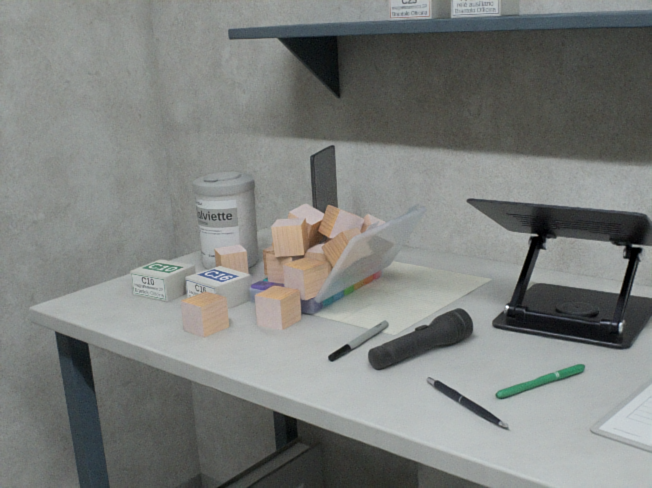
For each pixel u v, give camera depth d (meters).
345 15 1.574
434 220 1.560
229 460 2.181
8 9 1.657
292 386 1.029
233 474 2.186
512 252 1.468
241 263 1.459
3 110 1.680
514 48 1.368
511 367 1.049
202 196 1.480
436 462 0.874
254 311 1.300
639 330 1.125
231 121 1.851
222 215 1.477
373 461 1.830
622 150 1.293
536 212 1.084
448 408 0.950
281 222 1.314
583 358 1.063
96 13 1.820
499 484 0.827
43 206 1.784
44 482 1.883
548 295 1.278
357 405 0.970
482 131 1.446
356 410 0.957
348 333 1.190
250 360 1.114
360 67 1.582
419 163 1.550
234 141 1.861
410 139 1.549
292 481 1.589
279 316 1.210
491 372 1.038
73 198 1.841
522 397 0.967
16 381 1.791
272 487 1.545
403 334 1.175
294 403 0.998
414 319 1.228
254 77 1.770
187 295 1.355
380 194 1.629
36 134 1.746
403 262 1.512
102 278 1.934
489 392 0.984
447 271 1.444
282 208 1.815
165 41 1.927
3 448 1.787
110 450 2.023
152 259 2.045
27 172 1.742
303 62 1.536
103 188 1.901
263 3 1.701
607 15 1.060
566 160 1.358
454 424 0.913
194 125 1.935
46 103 1.755
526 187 1.418
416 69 1.502
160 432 2.146
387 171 1.603
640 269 1.323
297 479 1.600
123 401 2.034
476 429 0.899
